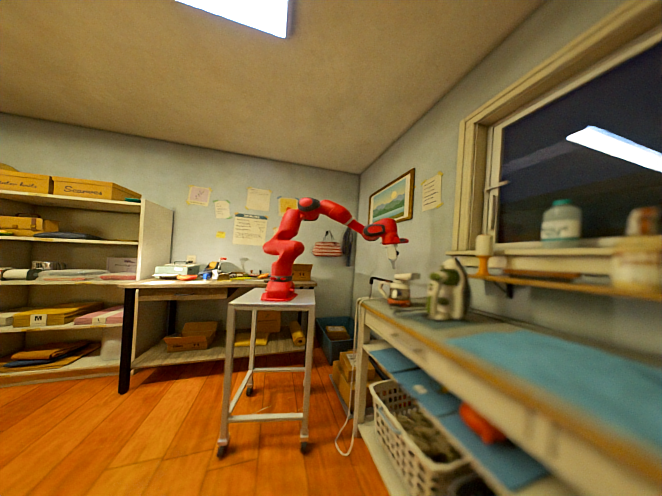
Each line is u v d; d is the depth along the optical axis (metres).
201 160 1.710
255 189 1.841
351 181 2.124
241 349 1.393
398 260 1.392
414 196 1.271
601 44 0.554
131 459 0.764
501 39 0.802
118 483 0.684
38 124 1.411
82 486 0.671
